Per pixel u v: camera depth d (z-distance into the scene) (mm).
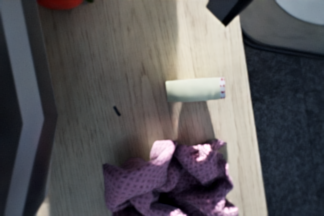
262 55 789
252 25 660
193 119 262
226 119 261
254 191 265
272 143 807
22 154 104
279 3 490
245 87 258
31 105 107
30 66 110
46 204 276
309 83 788
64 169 272
